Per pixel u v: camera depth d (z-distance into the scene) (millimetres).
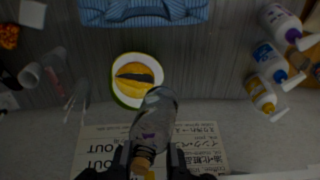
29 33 388
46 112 596
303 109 657
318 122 624
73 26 399
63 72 500
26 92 531
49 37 409
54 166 487
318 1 405
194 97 626
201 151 527
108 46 457
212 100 646
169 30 438
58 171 480
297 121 618
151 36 448
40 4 332
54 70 489
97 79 536
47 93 549
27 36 393
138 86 439
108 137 542
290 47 574
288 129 593
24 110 602
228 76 564
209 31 445
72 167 485
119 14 381
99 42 445
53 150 514
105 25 407
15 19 350
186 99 642
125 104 451
